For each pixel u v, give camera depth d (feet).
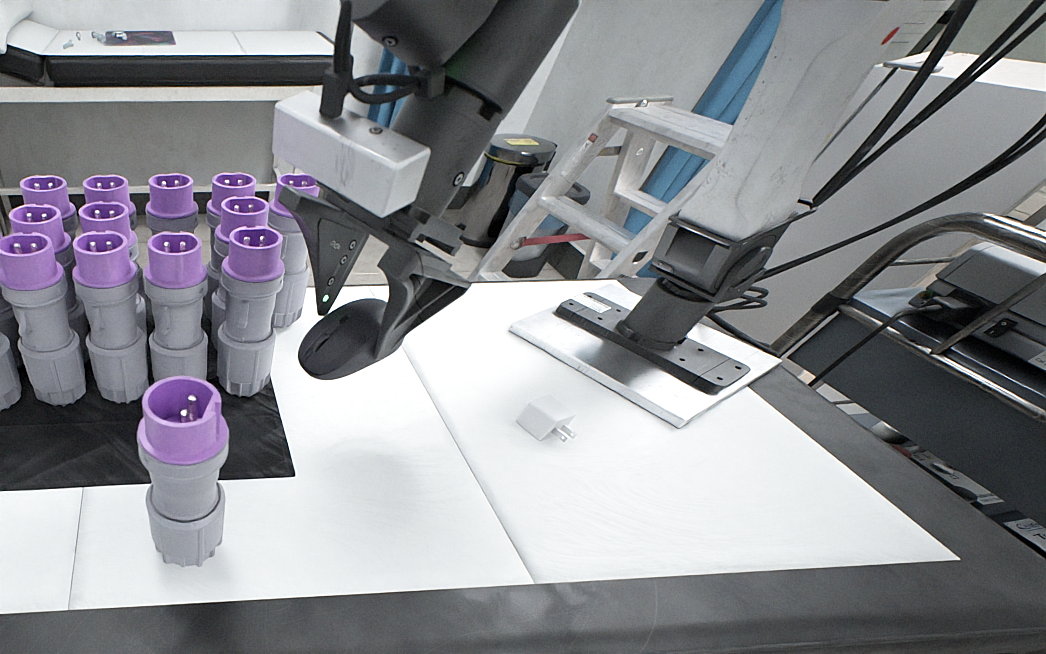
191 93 5.971
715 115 5.192
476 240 7.929
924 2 13.359
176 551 1.153
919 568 1.284
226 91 5.977
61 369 1.507
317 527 1.352
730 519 1.381
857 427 1.636
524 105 7.799
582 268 5.824
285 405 1.682
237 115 7.655
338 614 1.187
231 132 7.832
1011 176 3.733
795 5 1.065
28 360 1.484
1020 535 2.621
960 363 2.037
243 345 1.497
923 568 1.284
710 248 1.511
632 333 1.818
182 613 1.185
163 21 6.733
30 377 1.549
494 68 0.795
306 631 1.158
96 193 1.529
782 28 1.105
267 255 1.289
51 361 1.470
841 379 2.408
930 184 4.035
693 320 1.705
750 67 4.871
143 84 5.873
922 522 1.381
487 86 0.810
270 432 1.590
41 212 1.445
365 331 1.222
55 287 1.320
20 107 7.394
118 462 1.499
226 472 1.476
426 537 1.333
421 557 1.292
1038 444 1.888
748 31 4.833
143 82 5.859
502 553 1.302
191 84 5.903
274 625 1.167
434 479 1.469
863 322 2.272
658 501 1.421
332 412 1.661
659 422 1.642
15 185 8.239
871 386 2.310
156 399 0.930
